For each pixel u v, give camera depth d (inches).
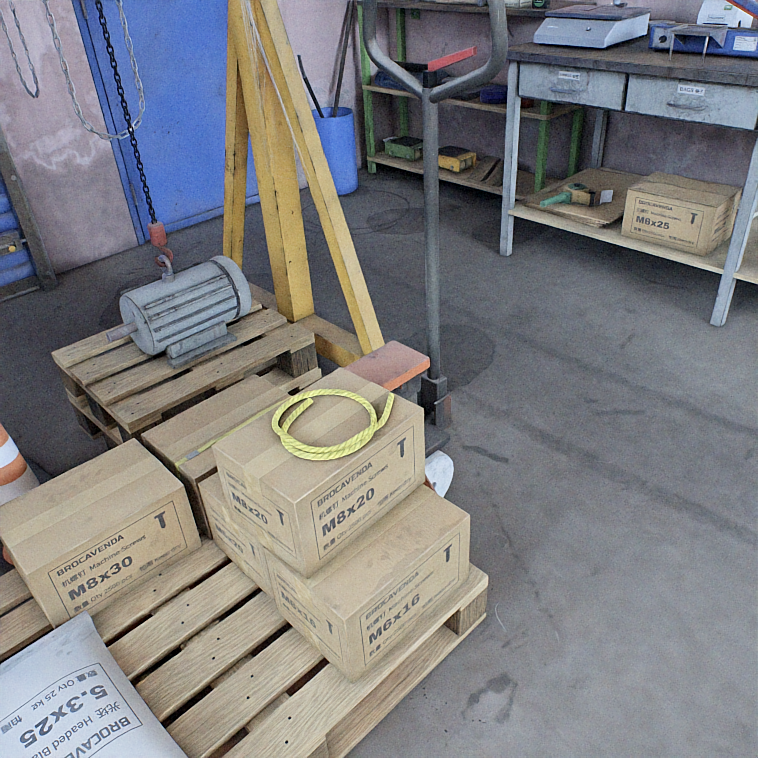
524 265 116.75
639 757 49.20
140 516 54.58
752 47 84.99
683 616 58.59
